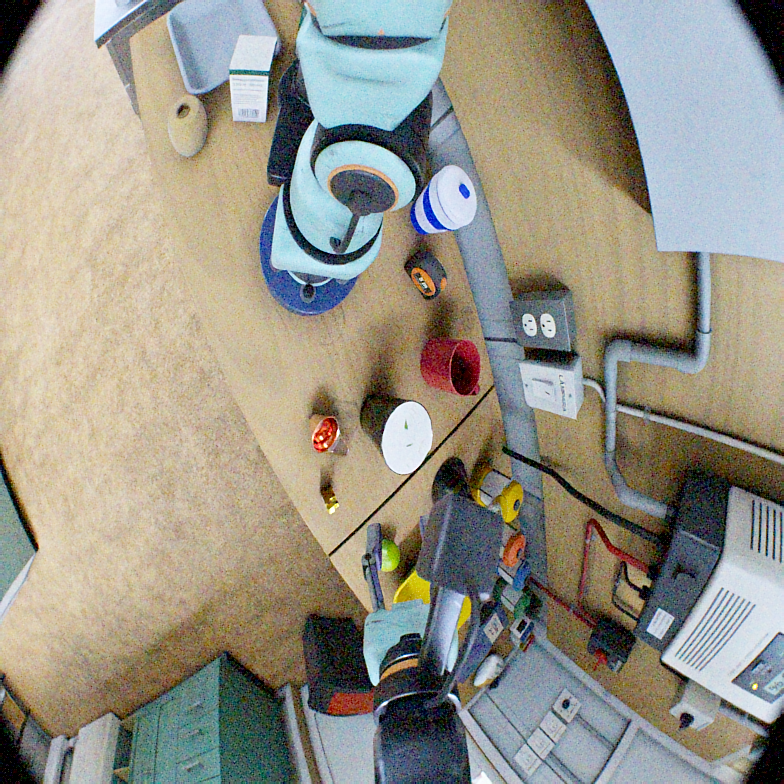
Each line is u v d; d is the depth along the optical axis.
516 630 0.911
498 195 0.385
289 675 1.416
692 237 0.103
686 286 0.170
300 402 0.431
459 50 0.276
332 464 0.471
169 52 0.194
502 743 0.758
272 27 0.258
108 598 0.776
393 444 0.374
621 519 0.338
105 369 0.763
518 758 0.643
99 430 0.765
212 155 0.298
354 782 0.868
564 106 0.212
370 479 0.511
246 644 1.253
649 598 0.252
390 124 0.109
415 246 0.492
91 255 0.631
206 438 1.073
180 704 0.822
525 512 0.859
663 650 0.220
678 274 0.176
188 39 0.203
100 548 0.766
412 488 0.562
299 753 0.988
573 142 0.231
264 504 1.245
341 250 0.197
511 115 0.284
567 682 0.799
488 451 0.663
